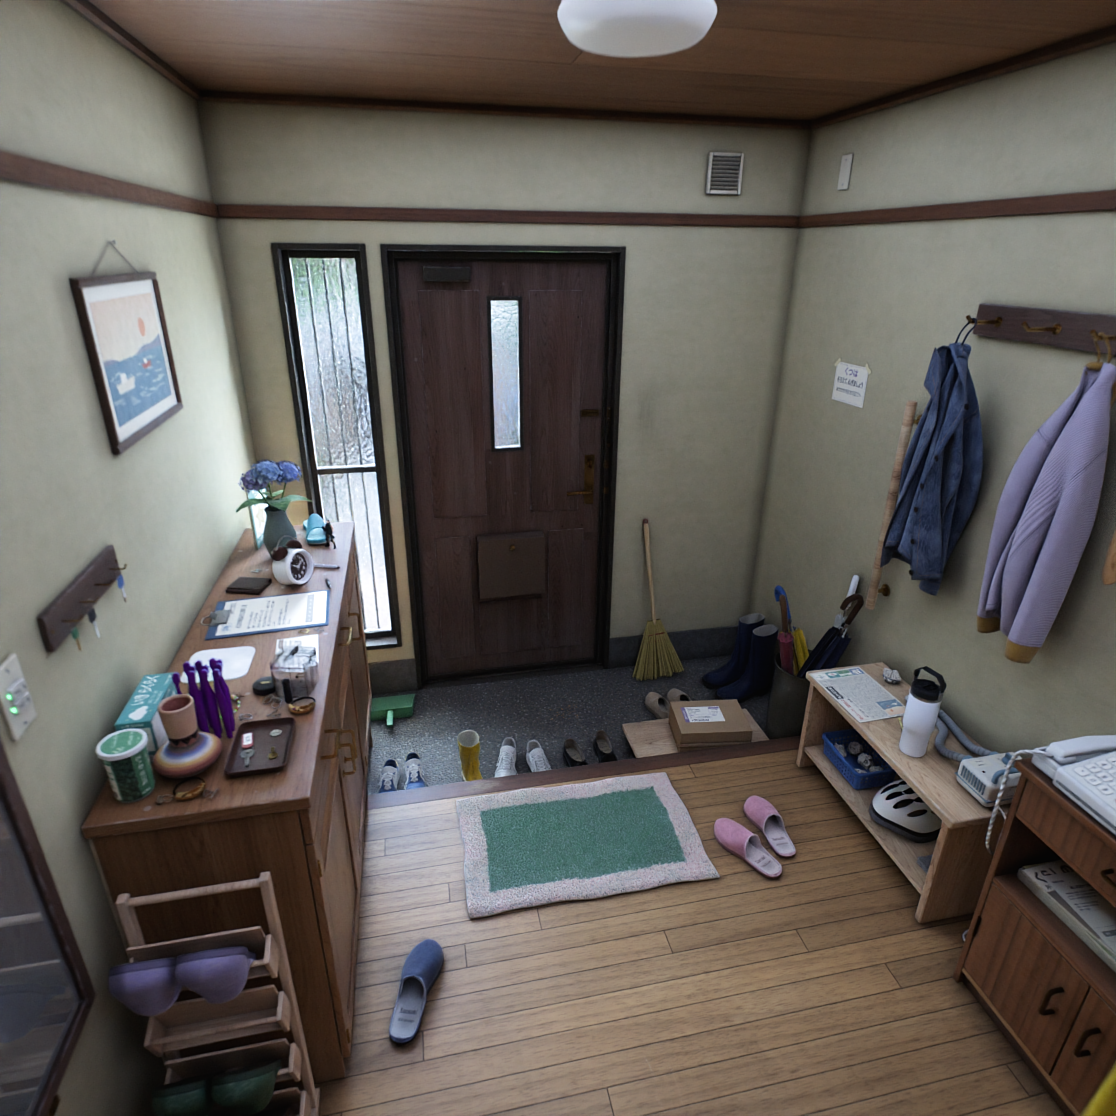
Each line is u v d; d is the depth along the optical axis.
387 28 1.713
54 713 1.220
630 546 3.457
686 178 2.854
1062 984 1.597
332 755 1.574
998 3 1.505
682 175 2.847
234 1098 1.289
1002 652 2.118
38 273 1.278
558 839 2.386
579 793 2.581
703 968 1.966
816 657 2.916
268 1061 1.499
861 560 2.765
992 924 1.790
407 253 2.779
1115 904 1.458
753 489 3.477
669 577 3.573
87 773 1.319
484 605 3.490
